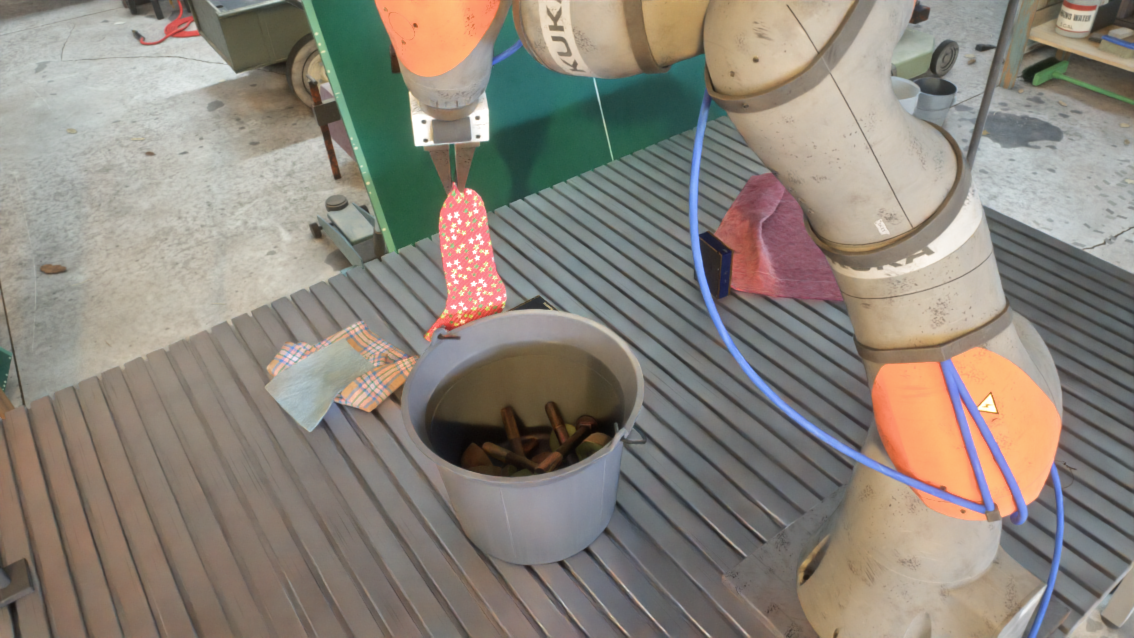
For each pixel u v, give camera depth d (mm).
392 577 1125
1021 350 704
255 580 1116
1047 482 1189
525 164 2403
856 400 1339
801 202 672
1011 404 690
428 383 1112
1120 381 1332
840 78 559
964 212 659
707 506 1179
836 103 565
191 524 1208
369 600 1098
